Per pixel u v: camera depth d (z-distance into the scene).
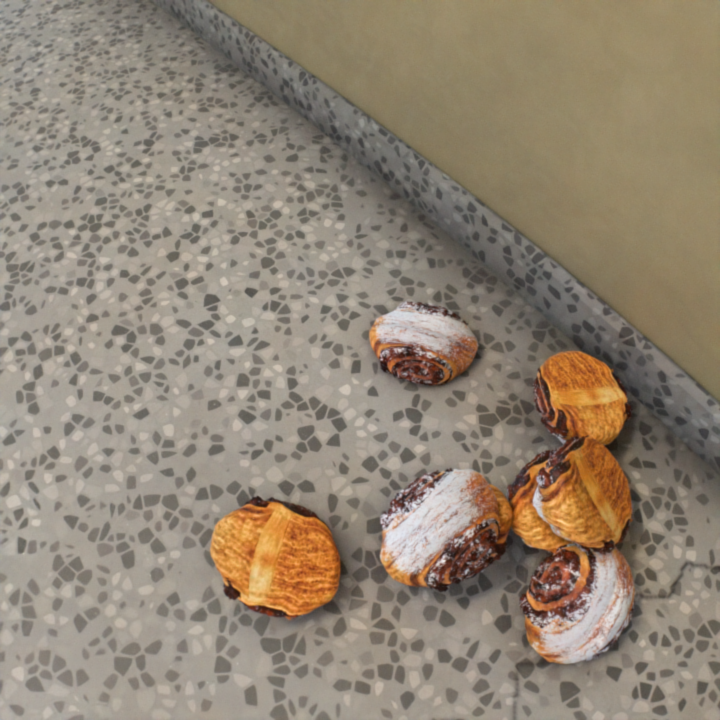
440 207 0.808
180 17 1.084
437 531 0.513
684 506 0.635
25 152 0.895
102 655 0.536
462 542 0.514
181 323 0.738
